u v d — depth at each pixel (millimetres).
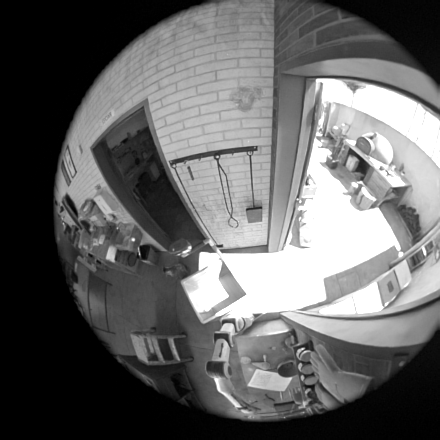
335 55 108
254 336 622
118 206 929
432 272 487
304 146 750
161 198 2735
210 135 740
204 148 800
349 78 205
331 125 5035
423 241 890
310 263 1845
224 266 1380
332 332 263
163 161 777
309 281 1663
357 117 3535
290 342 530
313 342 346
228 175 1008
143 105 412
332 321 386
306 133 683
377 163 2358
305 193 2287
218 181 1037
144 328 830
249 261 1878
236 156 900
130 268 1337
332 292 1516
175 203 2622
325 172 3417
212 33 199
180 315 1217
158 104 463
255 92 580
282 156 789
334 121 4868
